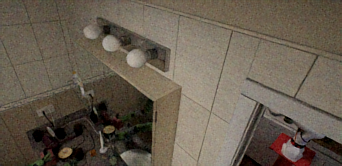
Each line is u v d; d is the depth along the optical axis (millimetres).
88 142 1717
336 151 1864
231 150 621
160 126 727
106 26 943
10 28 1274
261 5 427
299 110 422
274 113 2260
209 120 667
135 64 672
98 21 991
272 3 410
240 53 495
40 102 1638
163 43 710
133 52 669
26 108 1575
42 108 1654
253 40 459
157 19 689
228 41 509
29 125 1656
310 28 376
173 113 758
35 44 1421
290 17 395
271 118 2259
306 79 404
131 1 768
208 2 523
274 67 444
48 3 1368
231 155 630
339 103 376
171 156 943
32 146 1628
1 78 1359
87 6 1099
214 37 537
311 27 374
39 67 1510
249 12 452
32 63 1462
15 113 1530
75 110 1933
